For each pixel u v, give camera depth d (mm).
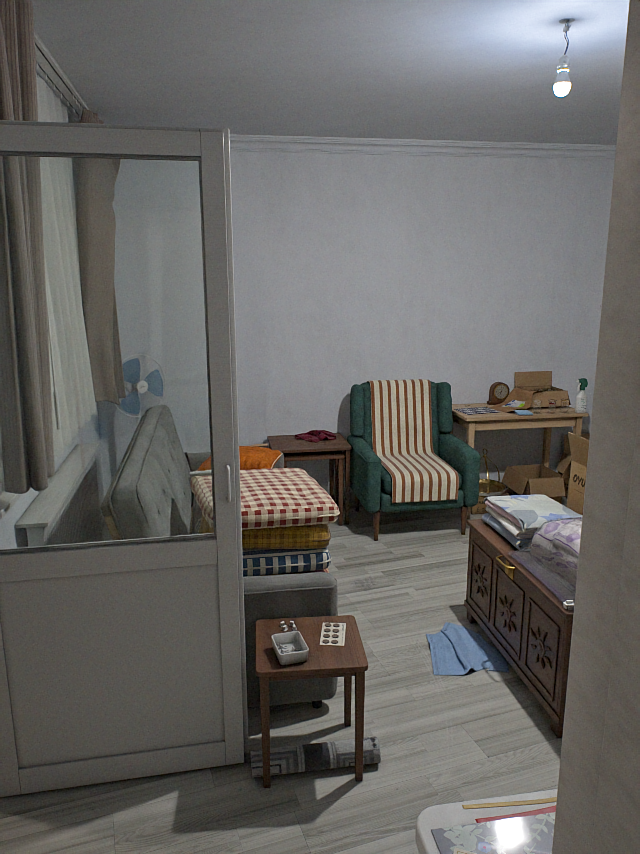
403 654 3039
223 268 1963
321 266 4645
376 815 2136
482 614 3118
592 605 253
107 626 2152
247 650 2502
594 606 251
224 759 2332
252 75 3007
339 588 3681
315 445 4533
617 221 228
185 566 2146
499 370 5030
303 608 2502
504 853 1123
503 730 2530
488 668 2928
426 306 4829
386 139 4423
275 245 4563
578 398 4650
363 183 4565
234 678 2269
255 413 4803
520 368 5054
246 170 4426
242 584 2246
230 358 2026
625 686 214
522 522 2855
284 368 4764
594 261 4957
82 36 2506
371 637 3183
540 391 4813
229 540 2155
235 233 4504
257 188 4462
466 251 4786
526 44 2617
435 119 3881
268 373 4753
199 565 2167
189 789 2248
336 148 4466
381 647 3097
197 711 2283
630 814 214
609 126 4089
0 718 2138
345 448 4477
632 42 216
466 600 3330
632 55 216
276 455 4008
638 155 215
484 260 4822
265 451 3962
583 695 262
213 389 2037
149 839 2049
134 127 1873
